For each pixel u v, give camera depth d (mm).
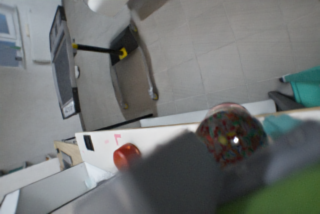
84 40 2145
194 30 971
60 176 681
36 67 2153
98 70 1966
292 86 524
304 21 570
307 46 581
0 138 1658
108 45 1704
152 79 1319
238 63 827
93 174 737
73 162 1067
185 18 995
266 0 650
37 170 1464
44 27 2200
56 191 648
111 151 536
